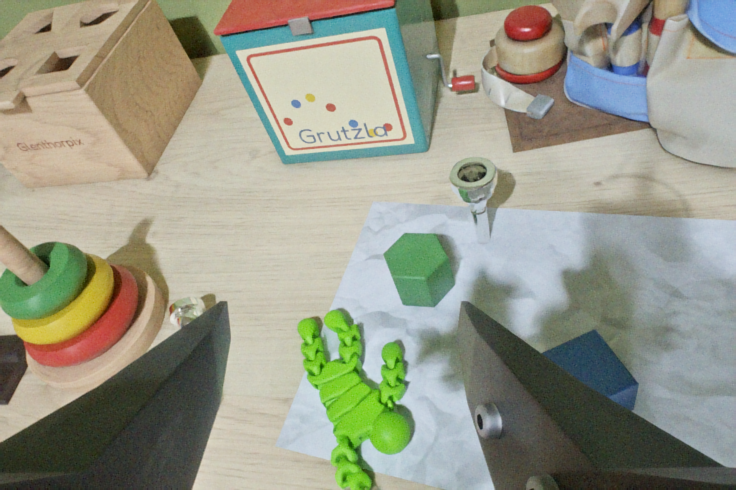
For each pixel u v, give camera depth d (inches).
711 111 14.56
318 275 17.14
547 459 3.31
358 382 13.95
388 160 19.66
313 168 20.44
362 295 16.21
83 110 20.32
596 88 17.10
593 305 14.15
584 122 18.13
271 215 19.41
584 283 14.61
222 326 4.64
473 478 12.28
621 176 16.55
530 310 14.52
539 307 14.51
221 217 20.03
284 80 17.91
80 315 15.61
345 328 15.11
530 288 14.93
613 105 17.14
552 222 16.12
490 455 4.21
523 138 18.38
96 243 20.94
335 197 19.16
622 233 15.28
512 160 18.11
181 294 18.12
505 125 19.25
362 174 19.54
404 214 17.81
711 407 11.96
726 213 14.86
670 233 14.90
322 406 14.31
